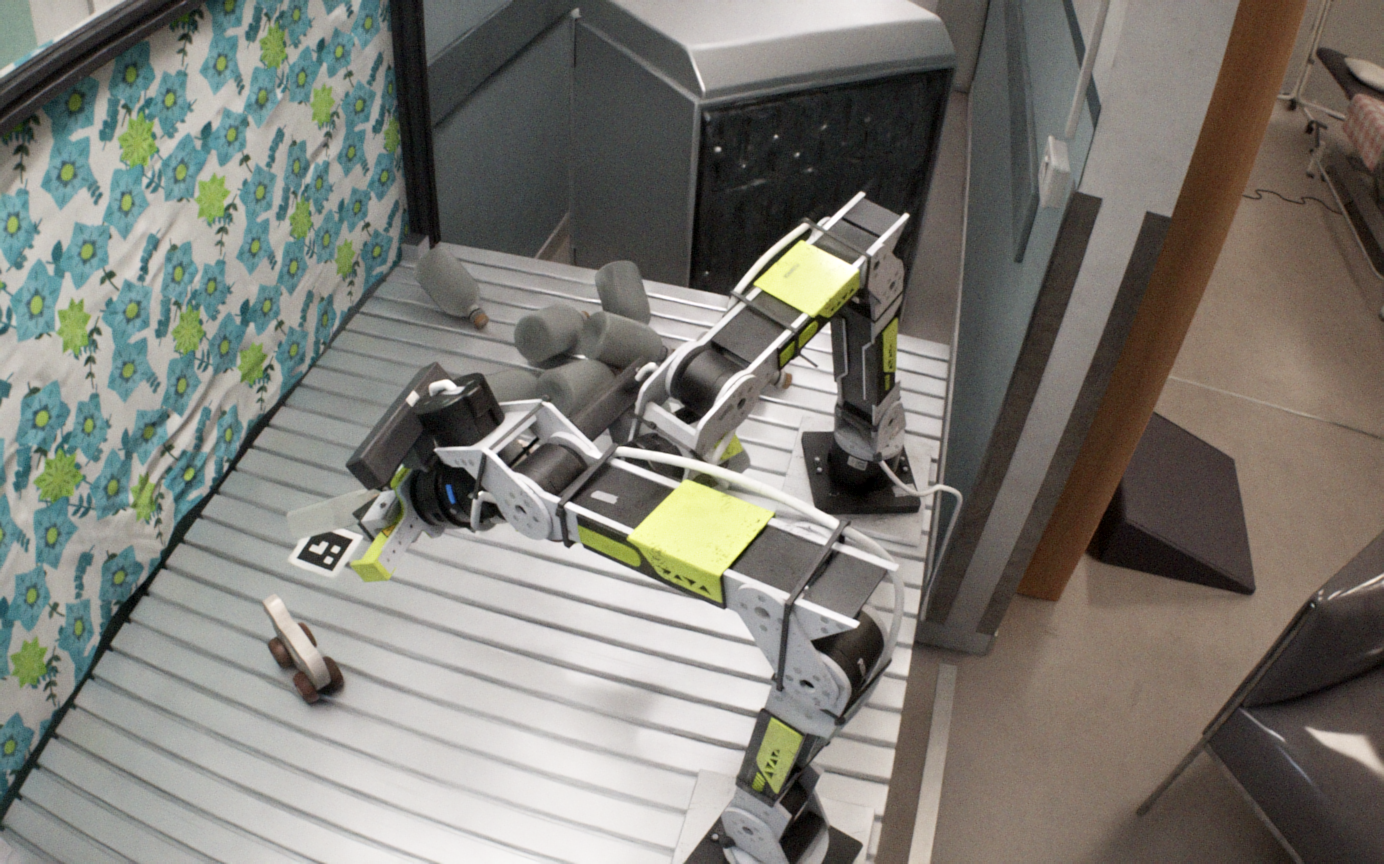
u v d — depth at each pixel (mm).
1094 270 1403
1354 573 1330
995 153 2635
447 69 1984
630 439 897
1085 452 1878
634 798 1007
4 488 859
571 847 955
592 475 722
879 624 663
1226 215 1461
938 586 1955
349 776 986
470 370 1471
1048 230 1519
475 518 762
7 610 876
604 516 693
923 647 2081
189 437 1188
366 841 946
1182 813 1789
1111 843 1744
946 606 1990
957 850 1737
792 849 854
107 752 958
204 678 1050
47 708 963
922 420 1458
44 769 937
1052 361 1533
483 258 1685
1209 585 2234
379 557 782
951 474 2201
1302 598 2220
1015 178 1936
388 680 1080
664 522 677
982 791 1832
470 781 999
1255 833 1745
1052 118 1661
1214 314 3120
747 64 1959
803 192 2261
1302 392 2850
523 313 1579
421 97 1496
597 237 2568
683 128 1999
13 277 807
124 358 1031
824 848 877
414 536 818
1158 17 1116
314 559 1194
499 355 1500
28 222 813
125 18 802
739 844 863
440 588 1180
